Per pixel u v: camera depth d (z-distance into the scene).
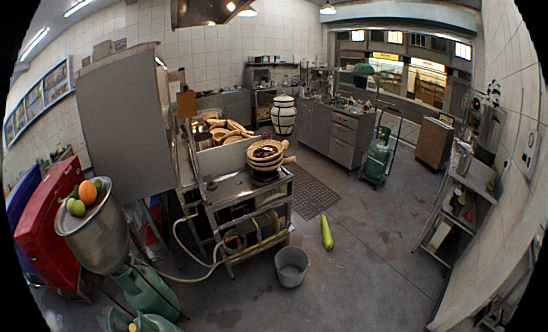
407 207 1.742
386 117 5.401
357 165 2.397
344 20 3.690
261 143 1.150
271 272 1.251
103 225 0.404
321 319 0.889
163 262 1.210
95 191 0.437
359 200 1.952
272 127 4.234
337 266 1.259
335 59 7.072
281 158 1.041
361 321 0.815
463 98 1.858
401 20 2.500
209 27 3.088
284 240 1.377
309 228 1.648
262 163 0.986
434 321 0.509
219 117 2.108
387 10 2.521
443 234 0.953
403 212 1.684
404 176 2.314
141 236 1.403
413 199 1.845
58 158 1.364
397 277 1.044
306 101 2.748
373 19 3.061
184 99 0.528
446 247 0.978
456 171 0.813
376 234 1.490
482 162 0.651
